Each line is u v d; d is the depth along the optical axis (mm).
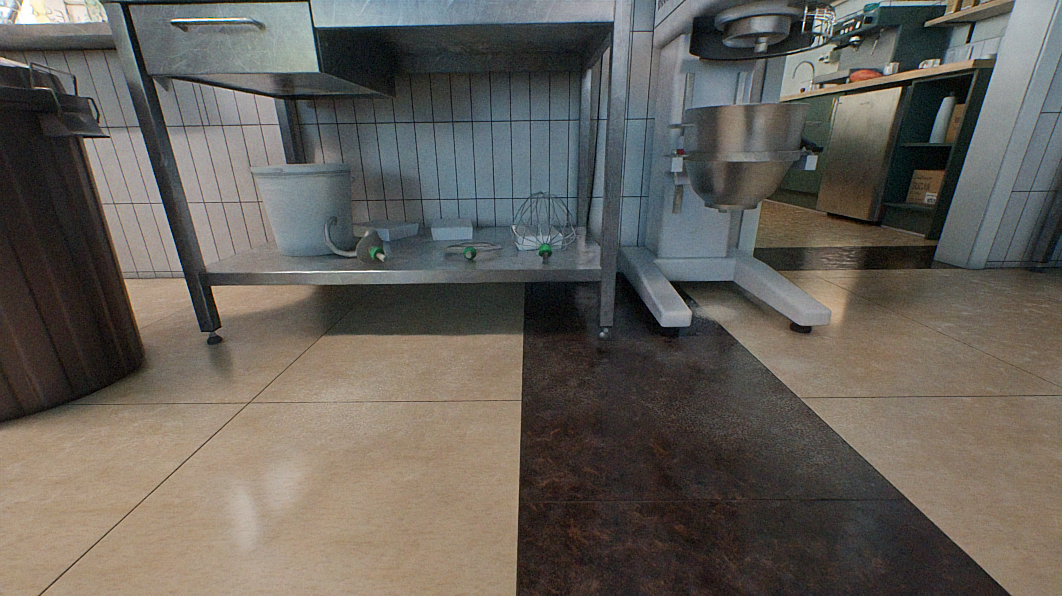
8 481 755
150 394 1019
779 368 1094
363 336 1316
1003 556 592
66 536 645
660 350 1198
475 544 622
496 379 1062
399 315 1477
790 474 744
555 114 1711
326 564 595
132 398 1003
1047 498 687
